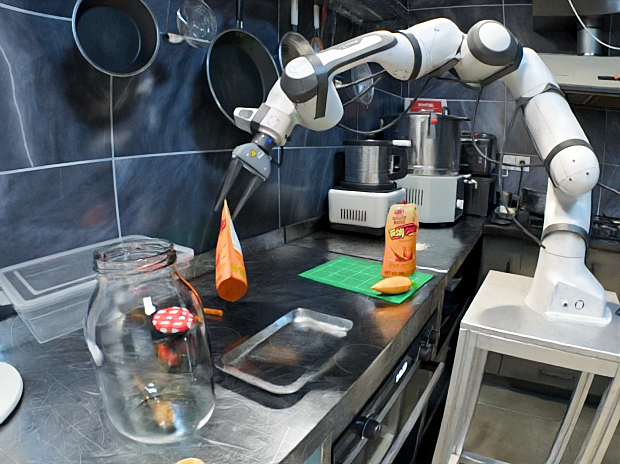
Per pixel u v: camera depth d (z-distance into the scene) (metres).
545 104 0.676
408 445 1.065
